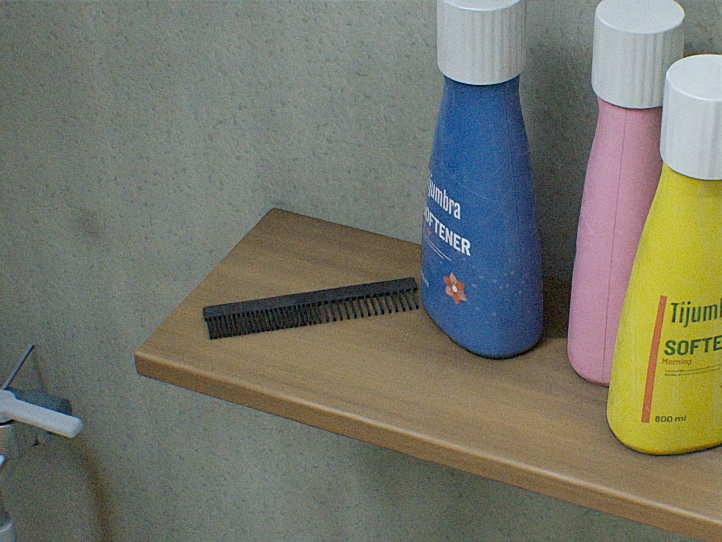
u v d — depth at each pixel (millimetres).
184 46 1084
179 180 1148
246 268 1065
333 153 1082
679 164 836
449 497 1207
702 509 893
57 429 1191
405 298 1041
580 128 998
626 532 1157
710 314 877
